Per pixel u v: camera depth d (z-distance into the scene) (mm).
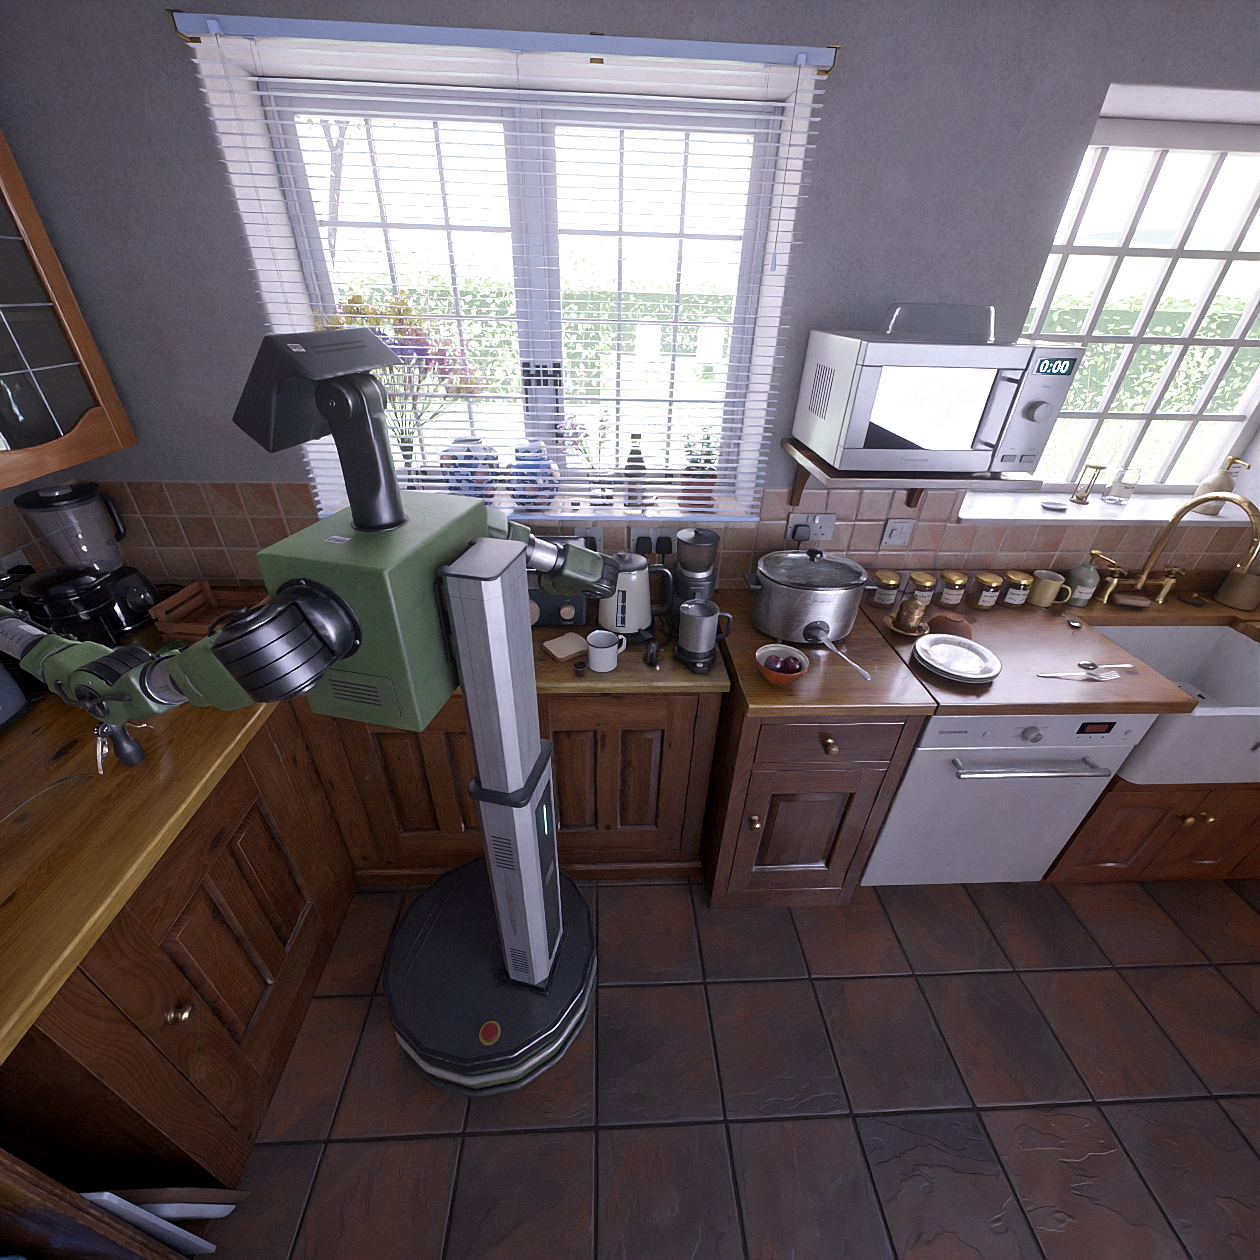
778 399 1495
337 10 1074
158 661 748
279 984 1358
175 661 686
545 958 1271
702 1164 1249
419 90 1312
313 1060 1396
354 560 699
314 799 1526
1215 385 1771
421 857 1761
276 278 1370
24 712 1183
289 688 650
